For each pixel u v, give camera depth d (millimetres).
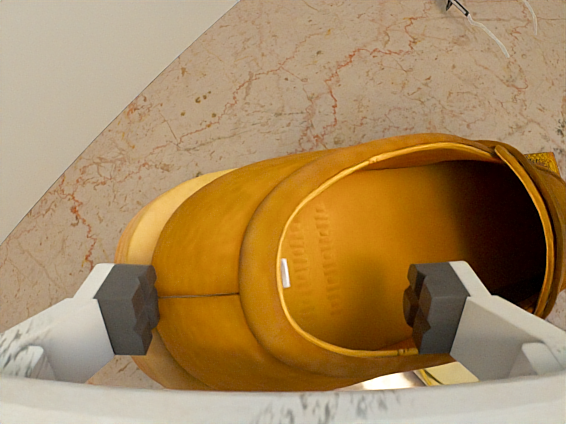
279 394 53
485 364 82
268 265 70
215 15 571
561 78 515
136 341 90
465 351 87
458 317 87
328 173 84
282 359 73
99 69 463
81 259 482
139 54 501
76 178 517
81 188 512
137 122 537
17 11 328
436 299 84
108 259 479
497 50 535
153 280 100
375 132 506
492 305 80
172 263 96
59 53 400
